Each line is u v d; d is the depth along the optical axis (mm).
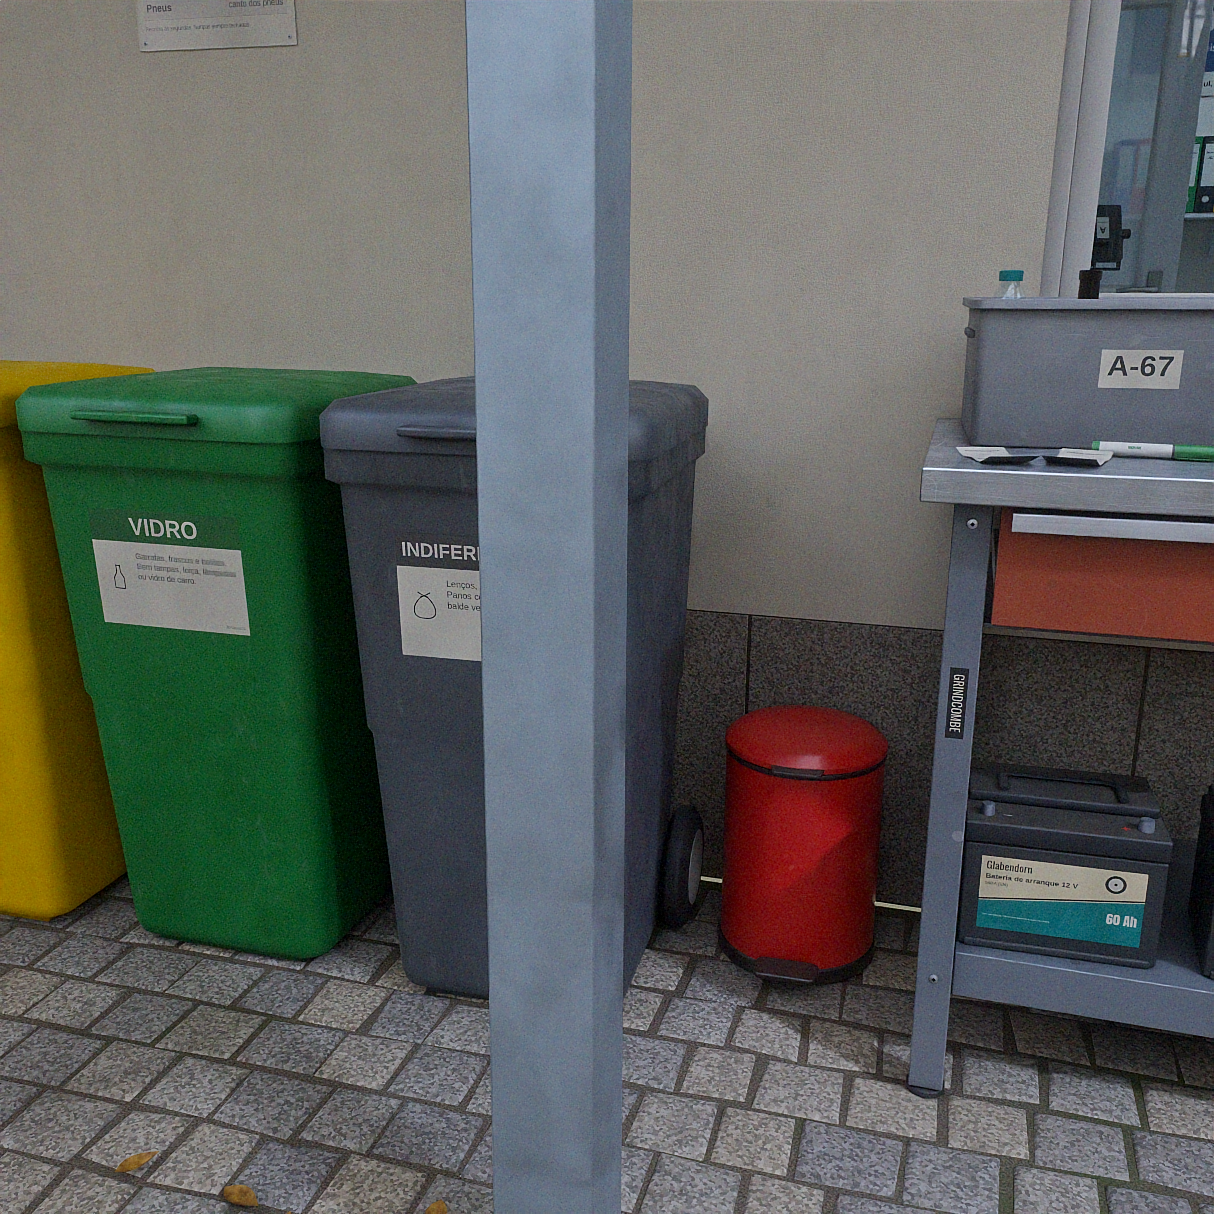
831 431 1907
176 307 2183
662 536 1625
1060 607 1380
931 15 1722
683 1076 1638
